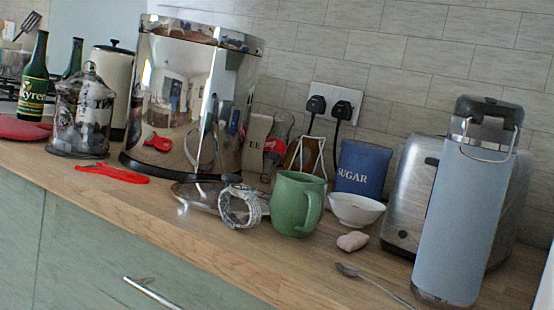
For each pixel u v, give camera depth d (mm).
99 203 803
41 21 1969
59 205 935
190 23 912
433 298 587
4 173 1048
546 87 975
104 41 1749
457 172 568
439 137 753
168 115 942
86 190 821
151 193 844
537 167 988
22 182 1008
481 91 1045
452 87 1079
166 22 922
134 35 1660
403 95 1140
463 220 567
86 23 1805
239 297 694
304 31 1286
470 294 583
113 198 782
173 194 832
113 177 891
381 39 1168
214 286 720
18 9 2066
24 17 2040
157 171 958
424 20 1110
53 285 954
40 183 898
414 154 750
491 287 712
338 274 647
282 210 743
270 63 1349
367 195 1014
